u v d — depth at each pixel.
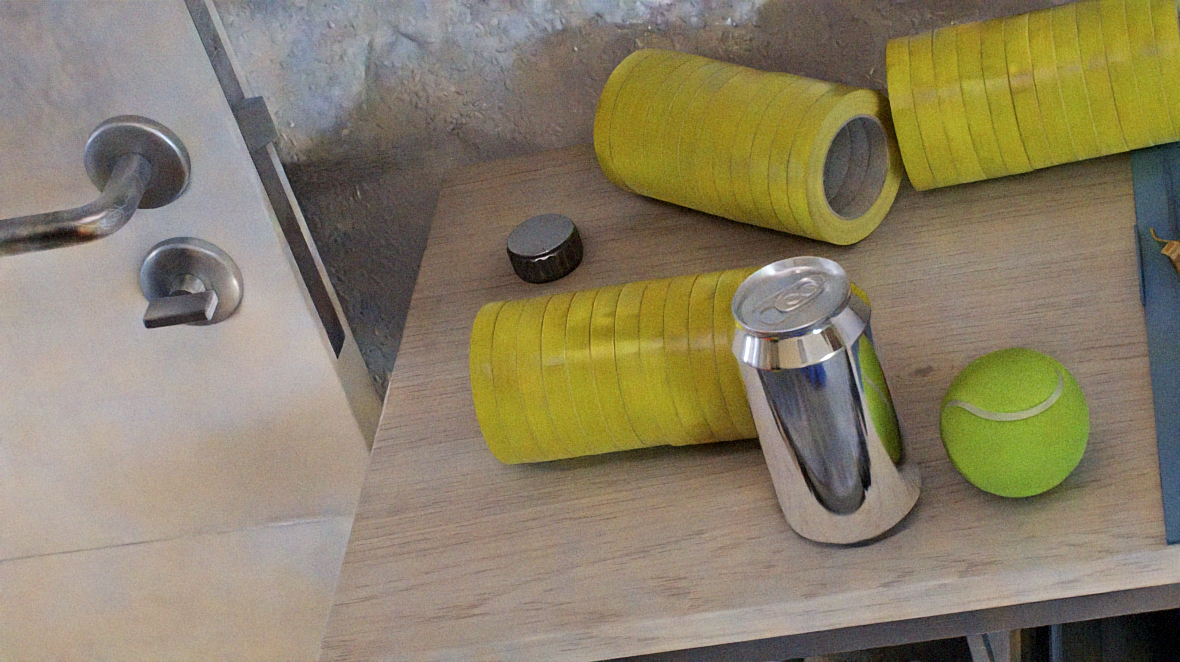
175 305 1.517
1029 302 1.438
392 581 1.408
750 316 1.284
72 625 1.718
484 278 1.594
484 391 1.402
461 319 1.569
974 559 1.301
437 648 1.359
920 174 1.504
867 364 1.279
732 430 1.384
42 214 1.461
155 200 1.501
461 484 1.453
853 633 1.328
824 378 1.269
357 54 1.675
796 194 1.480
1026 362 1.295
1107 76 1.460
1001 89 1.473
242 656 1.714
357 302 1.786
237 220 1.513
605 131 1.565
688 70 1.547
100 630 1.718
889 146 1.519
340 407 1.582
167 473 1.631
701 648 1.344
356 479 1.613
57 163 1.507
